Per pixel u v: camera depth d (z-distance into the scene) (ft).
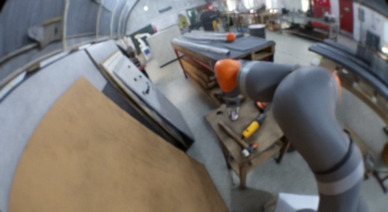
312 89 0.538
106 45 3.660
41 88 0.796
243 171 2.479
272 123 2.362
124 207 1.053
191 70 7.766
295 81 0.606
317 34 8.926
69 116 1.123
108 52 3.583
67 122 1.052
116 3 14.208
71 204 0.567
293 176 3.292
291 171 3.441
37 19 1.797
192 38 6.951
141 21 35.128
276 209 1.529
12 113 0.318
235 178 4.059
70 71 1.479
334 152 0.444
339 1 6.219
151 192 1.608
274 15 20.023
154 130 3.905
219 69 1.716
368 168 1.289
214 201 3.086
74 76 1.562
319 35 8.639
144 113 4.091
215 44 4.700
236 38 4.633
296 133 0.607
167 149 3.128
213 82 6.600
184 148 5.688
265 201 3.133
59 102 1.043
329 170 0.469
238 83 1.358
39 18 1.907
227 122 2.777
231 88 1.875
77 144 1.046
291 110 0.607
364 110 2.948
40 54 3.007
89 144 1.218
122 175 1.389
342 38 8.663
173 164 2.833
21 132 0.403
